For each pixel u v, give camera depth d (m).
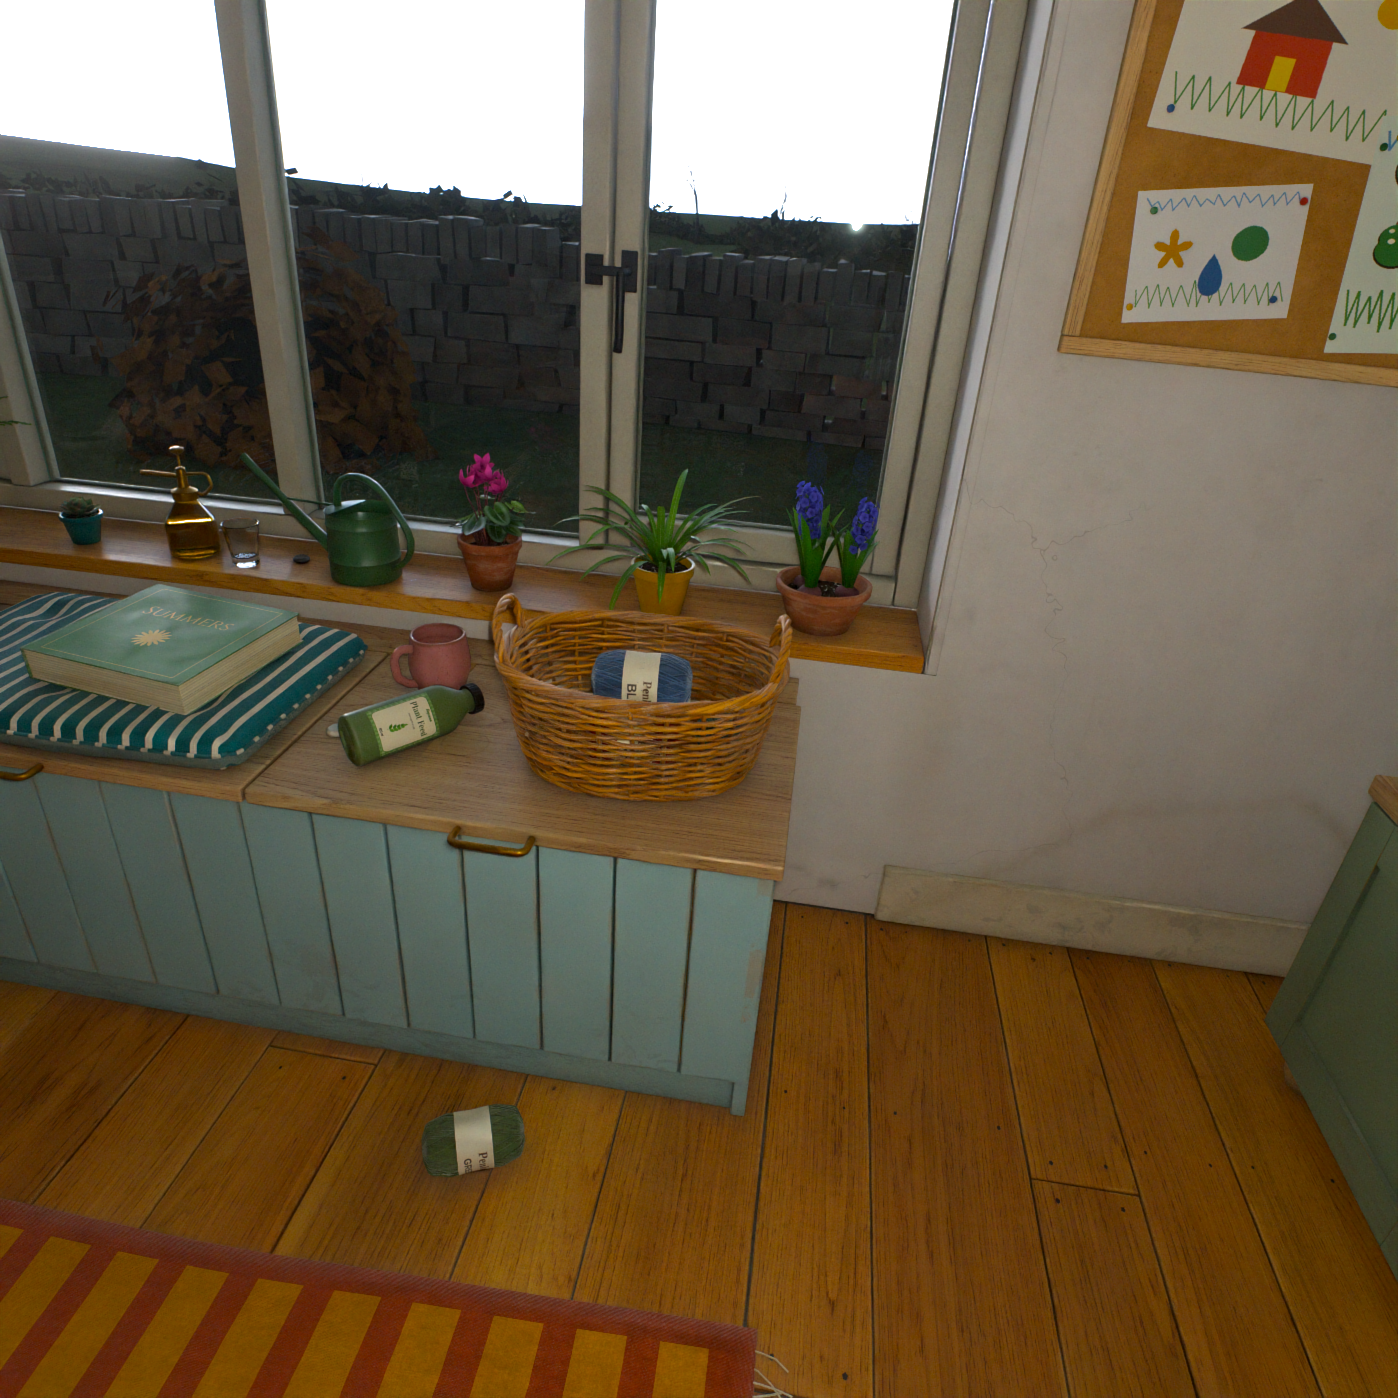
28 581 1.587
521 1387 0.944
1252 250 1.100
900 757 1.507
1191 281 1.125
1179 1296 1.079
